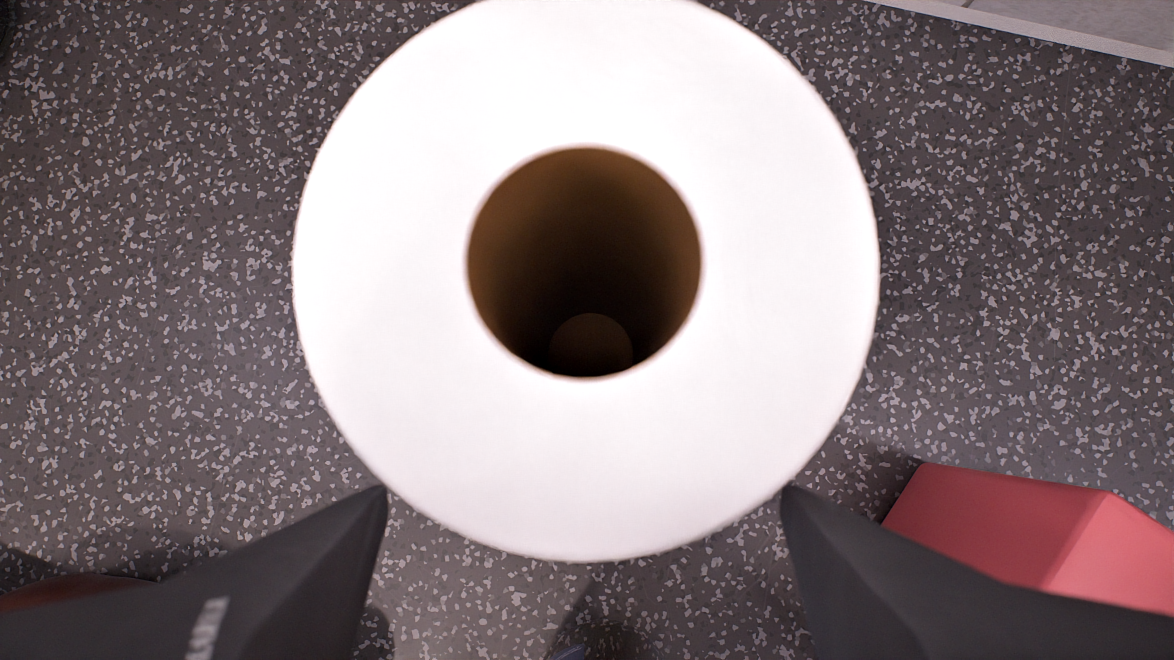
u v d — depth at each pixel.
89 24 0.369
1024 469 0.344
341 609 0.111
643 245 0.181
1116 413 0.346
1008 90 0.360
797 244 0.127
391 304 0.127
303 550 0.105
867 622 0.095
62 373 0.354
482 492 0.124
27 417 0.353
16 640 0.081
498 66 0.130
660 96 0.129
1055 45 0.361
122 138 0.364
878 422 0.347
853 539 0.109
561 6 0.131
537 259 0.200
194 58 0.367
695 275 0.135
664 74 0.130
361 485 0.348
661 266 0.179
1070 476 0.344
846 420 0.347
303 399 0.352
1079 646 0.080
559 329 0.352
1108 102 0.358
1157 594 0.213
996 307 0.351
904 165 0.357
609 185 0.149
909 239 0.354
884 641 0.090
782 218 0.127
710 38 0.130
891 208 0.356
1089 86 0.359
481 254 0.141
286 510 0.347
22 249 0.360
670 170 0.128
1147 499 0.342
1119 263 0.352
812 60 0.362
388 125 0.130
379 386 0.126
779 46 0.363
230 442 0.350
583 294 0.294
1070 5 0.339
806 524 0.121
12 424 0.353
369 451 0.125
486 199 0.129
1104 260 0.352
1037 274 0.352
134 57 0.367
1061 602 0.089
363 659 0.341
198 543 0.347
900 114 0.359
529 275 0.207
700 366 0.125
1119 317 0.350
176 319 0.356
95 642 0.081
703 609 0.341
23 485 0.350
